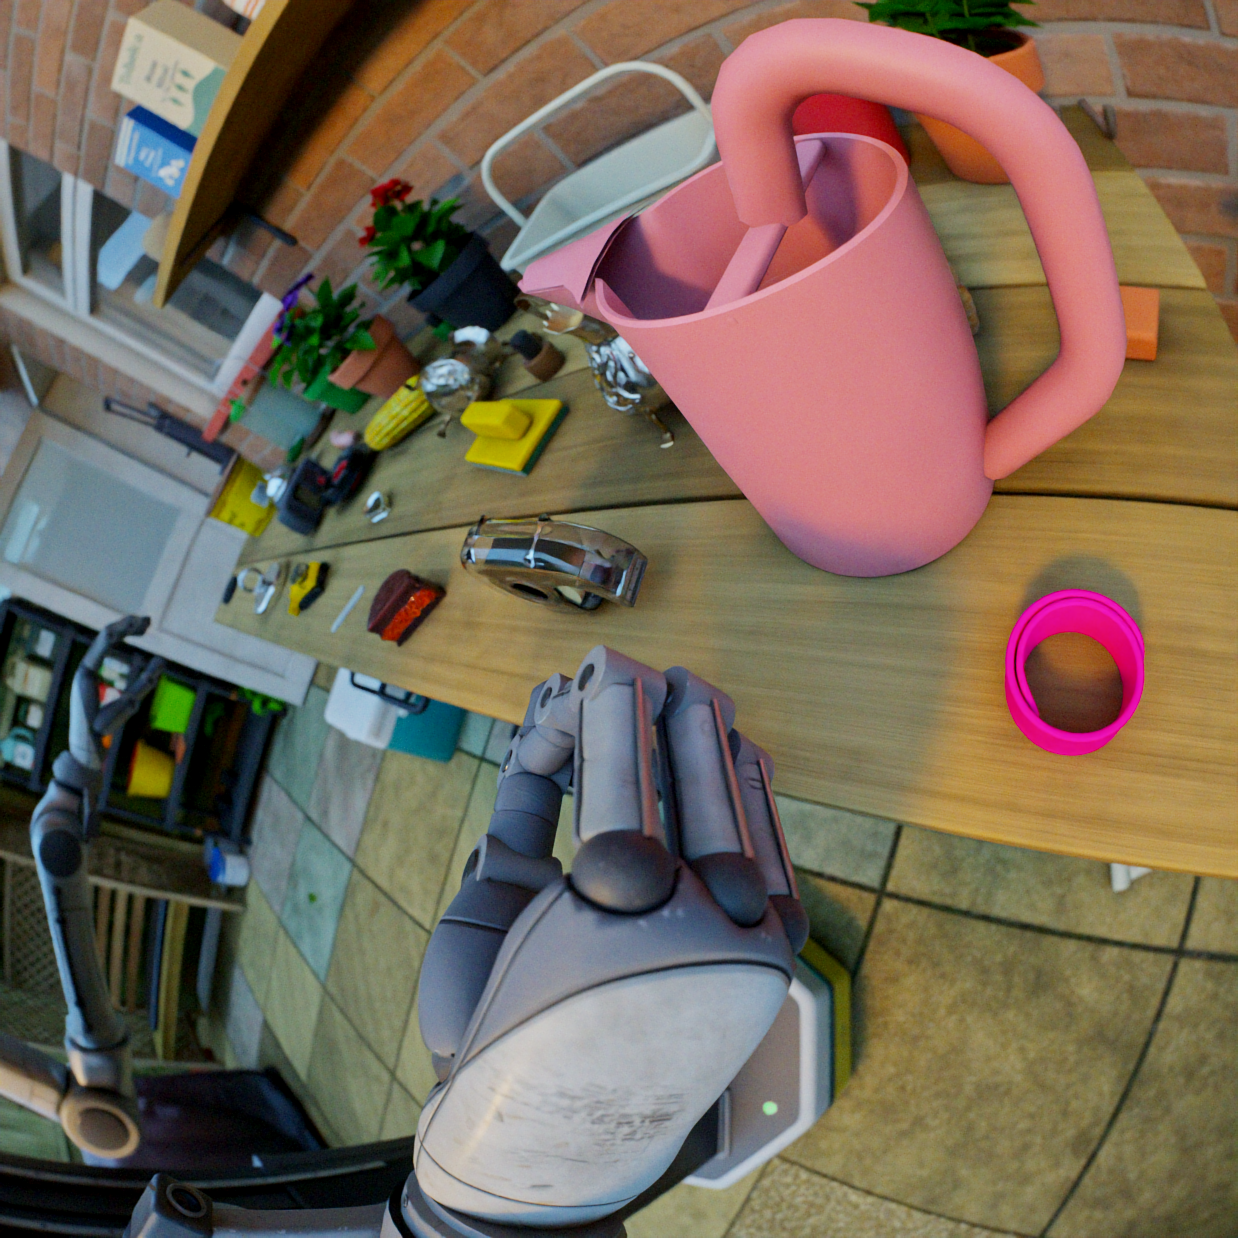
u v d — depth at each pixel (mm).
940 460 154
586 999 82
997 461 164
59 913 318
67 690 2333
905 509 171
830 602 226
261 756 3047
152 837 2722
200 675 2683
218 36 209
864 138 107
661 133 350
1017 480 186
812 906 979
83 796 412
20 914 1813
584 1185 83
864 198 137
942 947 796
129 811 2223
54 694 1885
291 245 623
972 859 824
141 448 1982
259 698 2821
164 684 2648
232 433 1427
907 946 837
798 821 1062
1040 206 70
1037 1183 465
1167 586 135
